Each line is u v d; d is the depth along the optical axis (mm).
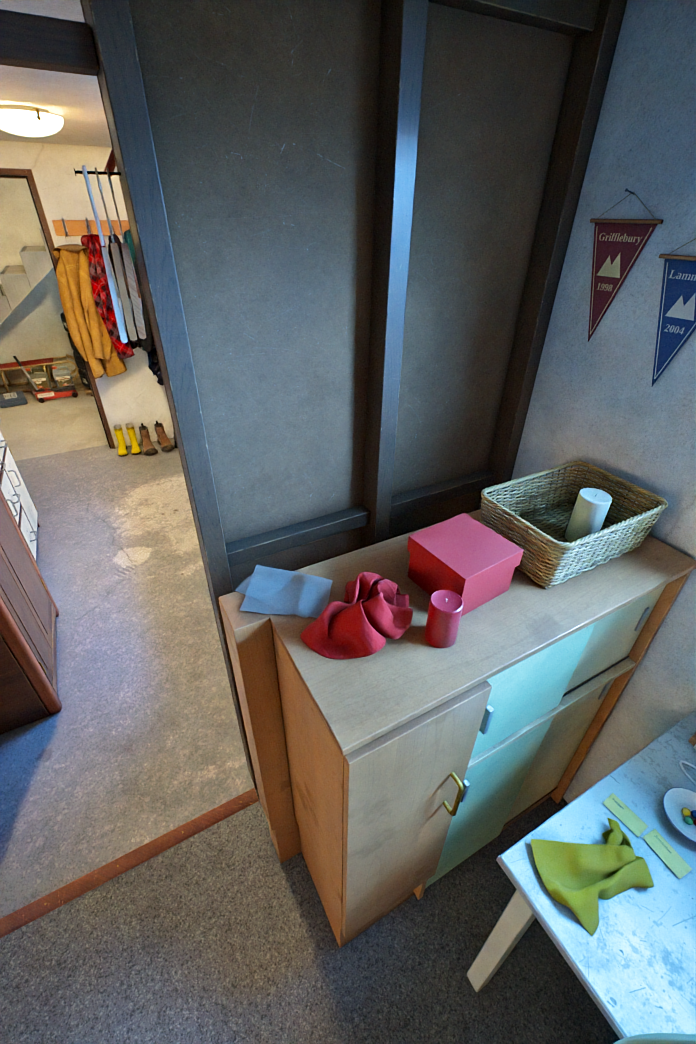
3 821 1614
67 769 1766
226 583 1144
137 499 3428
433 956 1330
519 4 830
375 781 744
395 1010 1239
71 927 1377
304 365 1029
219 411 988
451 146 943
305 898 1440
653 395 1047
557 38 936
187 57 690
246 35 709
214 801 1675
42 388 5318
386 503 1275
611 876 820
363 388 1134
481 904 1431
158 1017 1224
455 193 997
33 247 4914
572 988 1277
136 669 2155
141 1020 1220
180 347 821
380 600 781
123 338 637
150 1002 1247
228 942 1351
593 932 779
